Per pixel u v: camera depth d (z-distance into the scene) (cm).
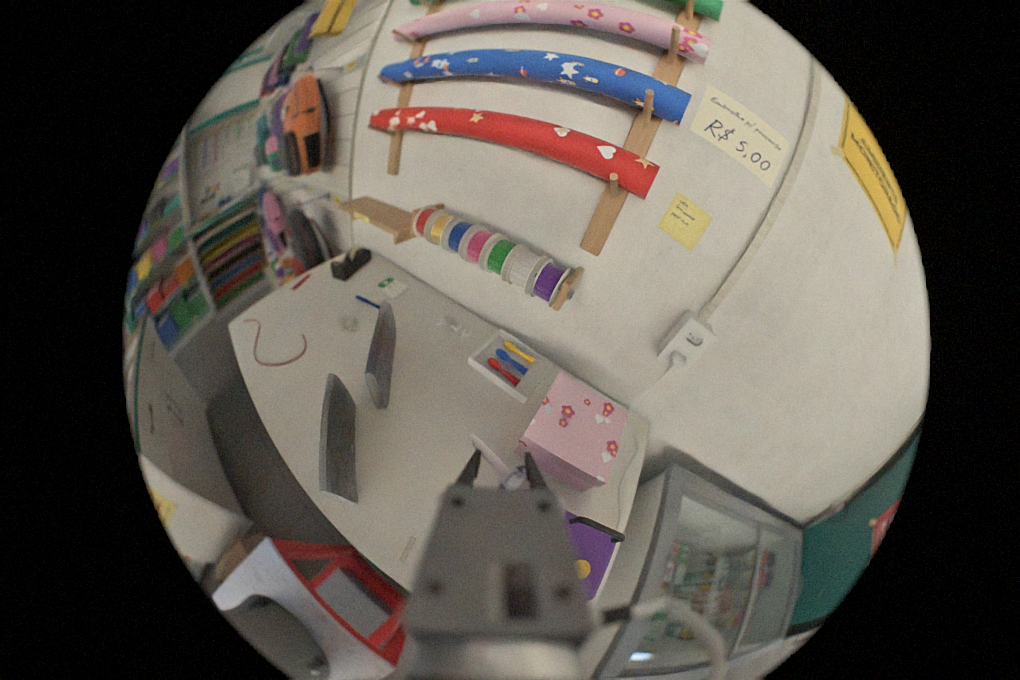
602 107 28.2
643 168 26.9
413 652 41.6
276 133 37.2
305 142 38.5
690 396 51.0
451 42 25.3
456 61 24.3
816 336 26.6
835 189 11.1
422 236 52.4
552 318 58.5
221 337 95.5
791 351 31.9
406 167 51.6
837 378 24.9
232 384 84.9
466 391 51.4
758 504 55.4
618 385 59.9
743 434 47.5
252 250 116.6
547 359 66.4
